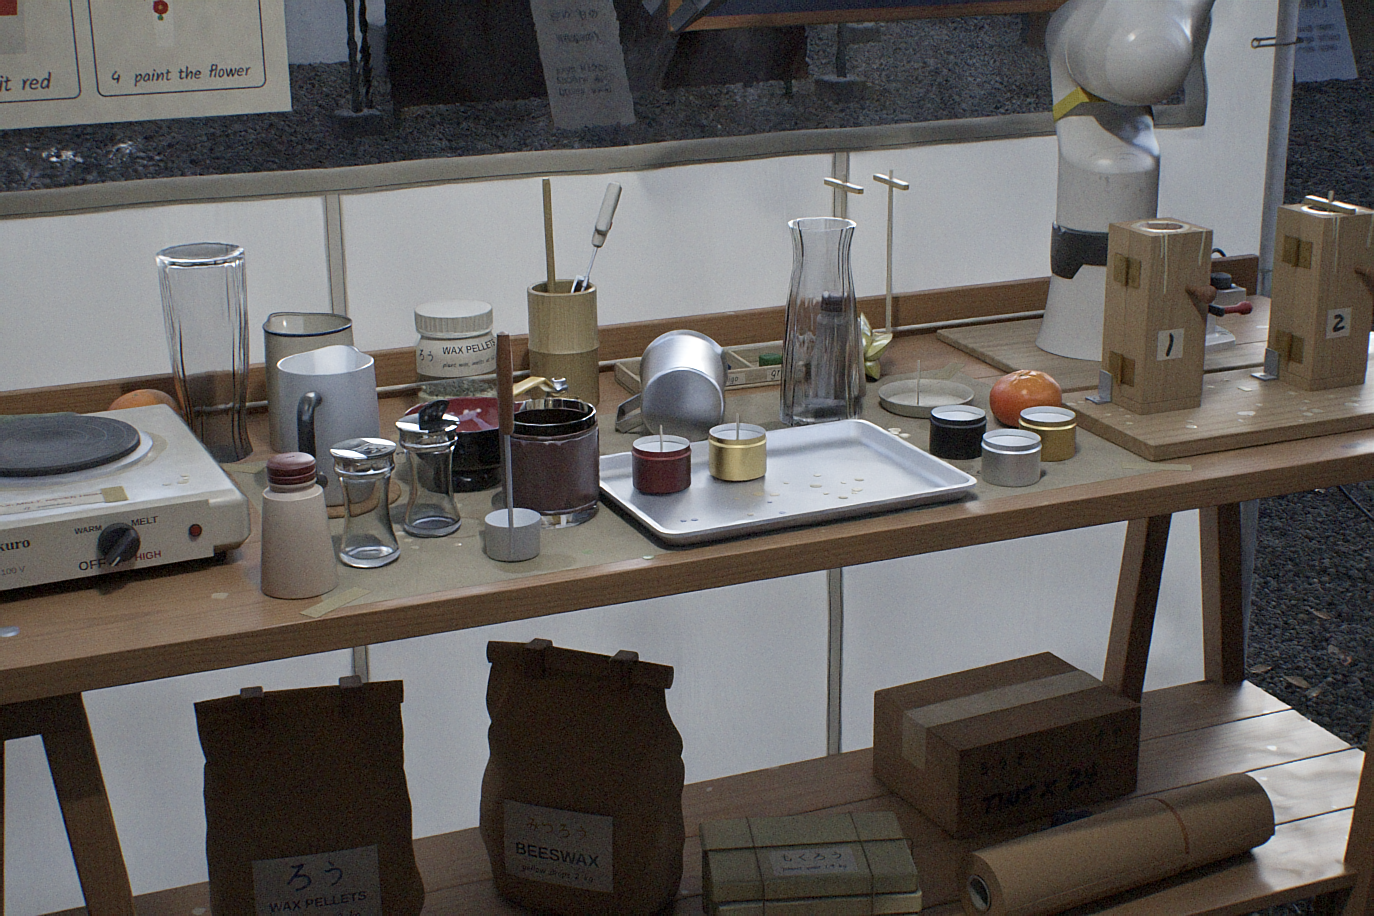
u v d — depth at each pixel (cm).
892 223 222.5
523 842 205.3
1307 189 746.9
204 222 211.6
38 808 222.1
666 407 194.9
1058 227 221.5
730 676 253.7
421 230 220.8
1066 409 193.2
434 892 212.9
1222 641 258.9
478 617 160.6
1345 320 205.1
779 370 216.2
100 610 157.3
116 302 210.0
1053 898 203.0
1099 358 220.5
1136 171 216.0
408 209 219.4
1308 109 942.5
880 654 261.3
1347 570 384.1
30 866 224.1
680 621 249.4
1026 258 252.4
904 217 243.1
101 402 202.0
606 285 230.0
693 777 256.3
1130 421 196.7
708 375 194.0
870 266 243.4
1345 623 357.0
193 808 230.1
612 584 164.5
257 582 162.7
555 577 163.1
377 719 198.2
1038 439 185.3
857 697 261.3
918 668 265.6
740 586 251.0
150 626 154.1
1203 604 260.6
